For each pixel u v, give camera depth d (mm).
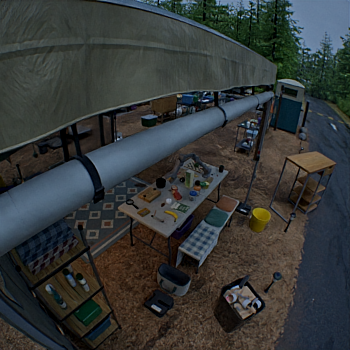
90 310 1240
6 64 215
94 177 431
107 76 389
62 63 294
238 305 1464
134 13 373
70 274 1092
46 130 307
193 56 614
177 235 2681
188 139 728
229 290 1600
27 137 279
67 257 871
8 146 259
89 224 2875
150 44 441
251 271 2254
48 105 297
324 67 29344
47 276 772
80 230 890
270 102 2402
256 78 1315
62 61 293
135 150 532
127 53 403
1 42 193
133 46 408
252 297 1503
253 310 1399
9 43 205
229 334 1577
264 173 4413
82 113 373
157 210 2144
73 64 313
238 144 5360
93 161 447
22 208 312
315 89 29490
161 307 1781
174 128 671
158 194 2327
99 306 1283
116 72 402
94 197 442
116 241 2644
